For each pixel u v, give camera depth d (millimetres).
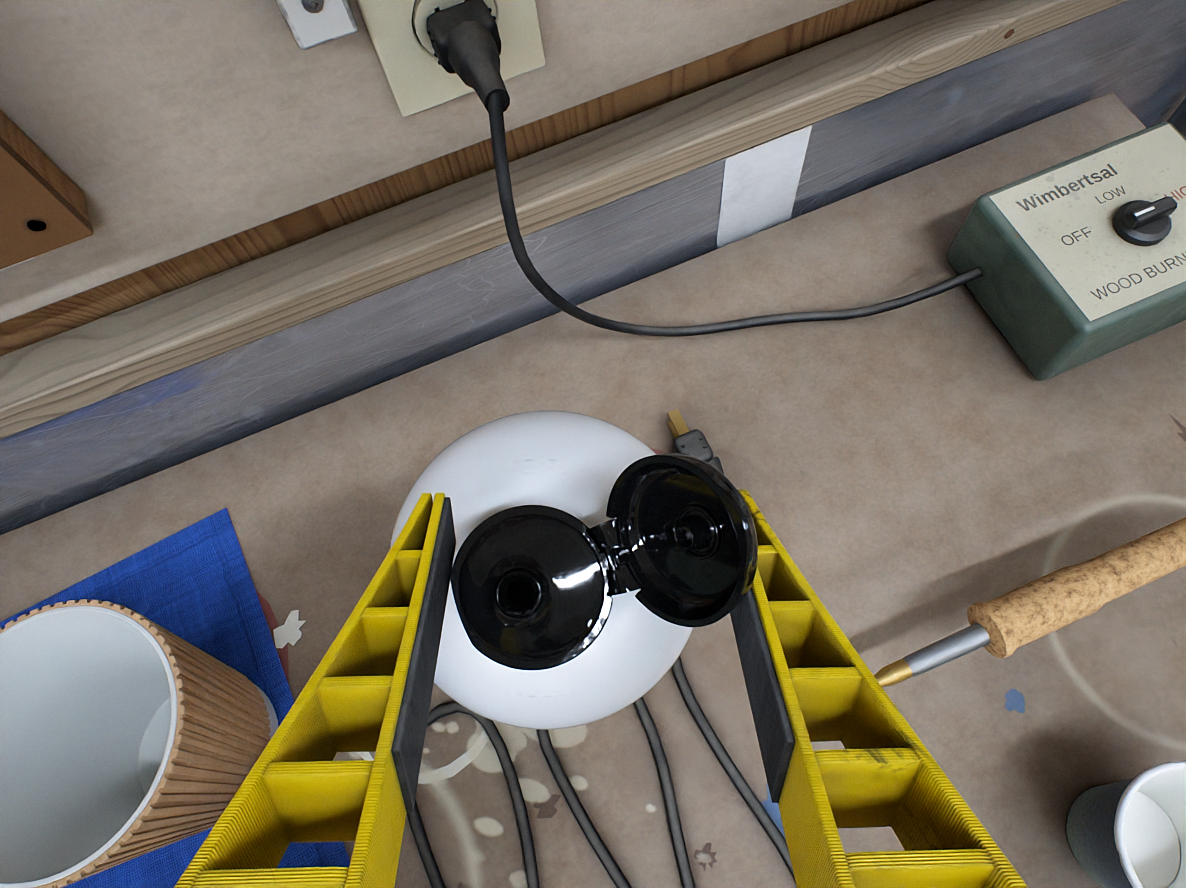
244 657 402
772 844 351
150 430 424
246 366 409
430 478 164
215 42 291
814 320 450
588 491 150
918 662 327
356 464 441
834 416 428
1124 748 354
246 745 340
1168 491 397
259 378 422
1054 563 388
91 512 443
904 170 494
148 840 287
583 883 351
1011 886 82
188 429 436
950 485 408
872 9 423
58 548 436
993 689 368
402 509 169
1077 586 327
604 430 168
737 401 437
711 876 348
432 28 302
